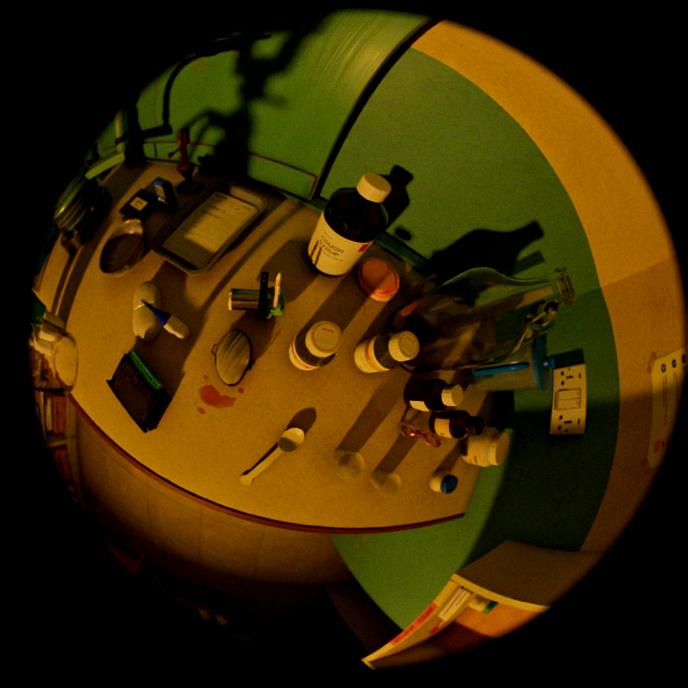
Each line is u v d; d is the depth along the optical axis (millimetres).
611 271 177
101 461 340
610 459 106
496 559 145
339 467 266
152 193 183
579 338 280
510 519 241
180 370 203
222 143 198
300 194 316
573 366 264
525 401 374
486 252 350
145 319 169
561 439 245
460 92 97
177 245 215
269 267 285
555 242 238
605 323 213
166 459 161
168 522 496
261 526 795
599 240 157
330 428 276
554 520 147
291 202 325
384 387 326
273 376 259
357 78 101
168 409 183
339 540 685
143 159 154
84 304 110
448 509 331
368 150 237
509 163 168
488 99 87
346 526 243
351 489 264
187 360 210
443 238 364
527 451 309
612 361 180
